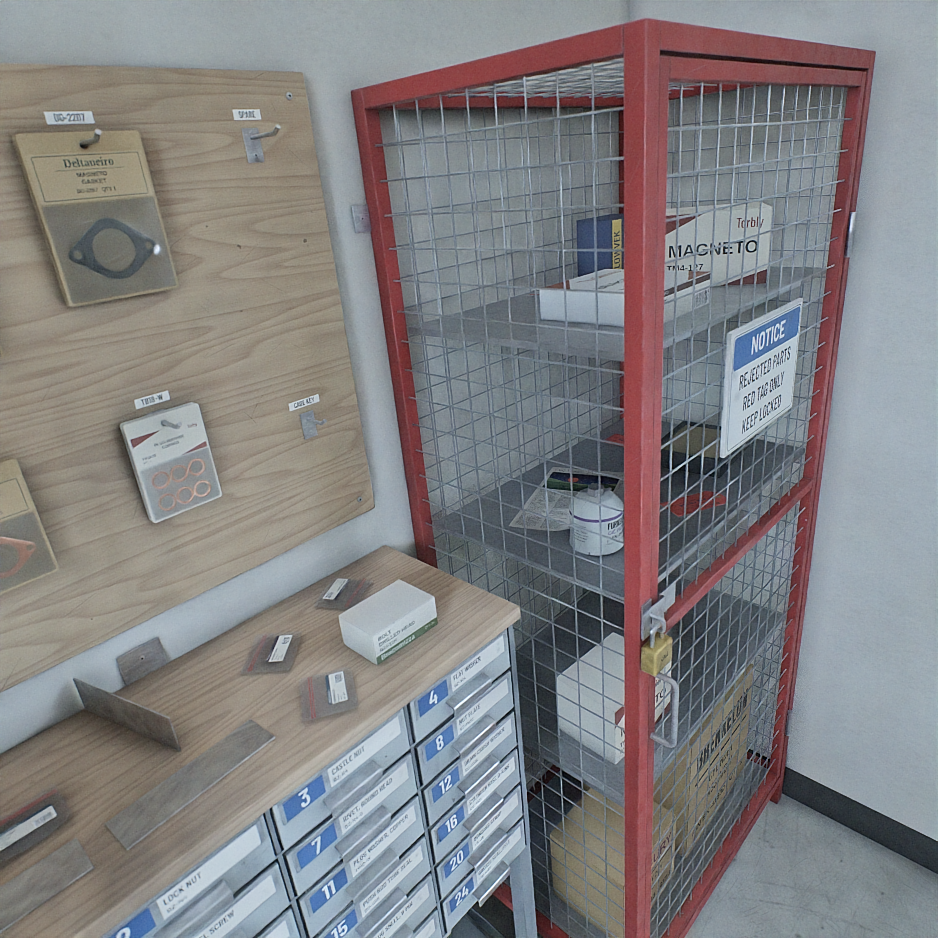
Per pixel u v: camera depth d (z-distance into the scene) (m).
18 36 0.727
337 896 0.908
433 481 1.336
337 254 1.068
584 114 0.786
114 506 0.886
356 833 0.897
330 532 1.178
